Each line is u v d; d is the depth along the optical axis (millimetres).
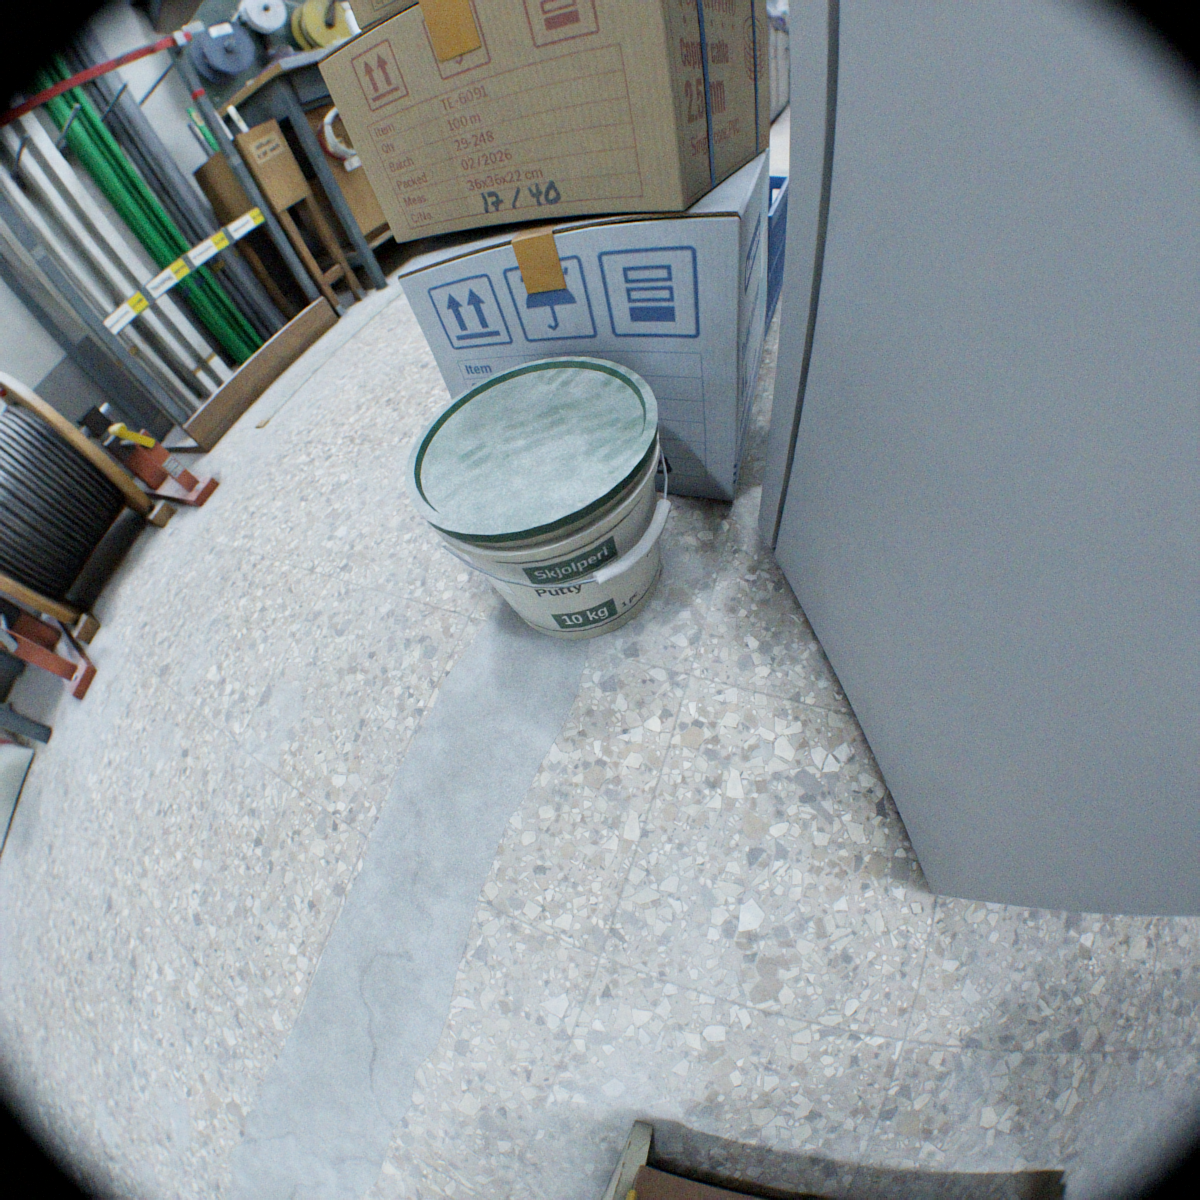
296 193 982
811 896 362
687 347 418
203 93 577
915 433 225
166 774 532
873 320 221
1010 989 274
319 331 1259
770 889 372
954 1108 231
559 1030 334
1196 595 92
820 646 480
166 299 882
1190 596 95
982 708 230
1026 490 162
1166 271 68
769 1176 236
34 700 706
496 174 316
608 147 270
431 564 635
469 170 319
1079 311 105
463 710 513
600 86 228
